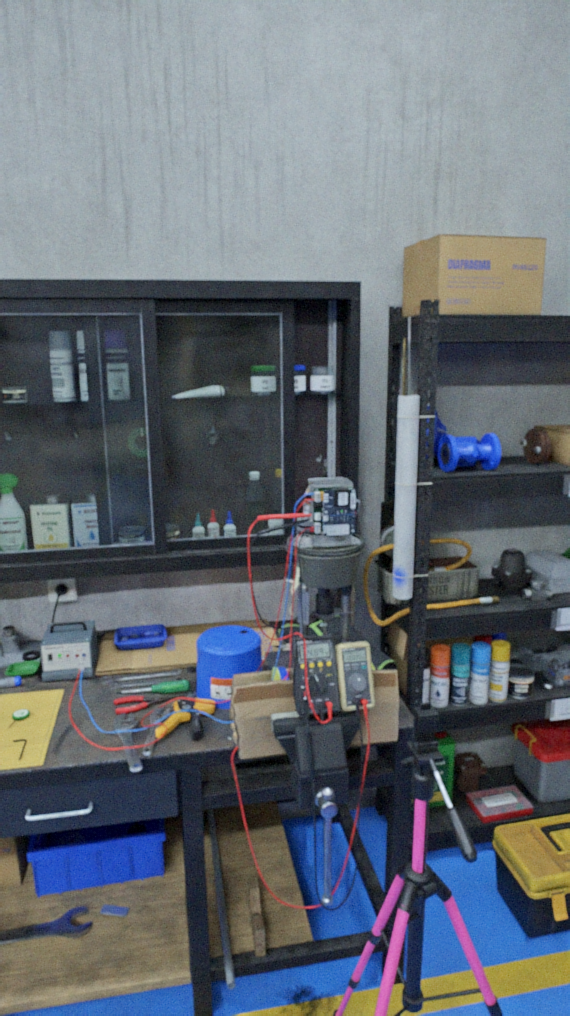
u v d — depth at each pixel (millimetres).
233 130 1962
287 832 2466
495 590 2325
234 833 2240
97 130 1896
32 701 1794
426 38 2003
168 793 1591
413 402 1912
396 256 2135
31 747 1584
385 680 1567
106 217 1952
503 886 2126
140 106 1902
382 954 1881
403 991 1329
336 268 2109
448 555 2412
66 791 1541
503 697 2230
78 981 1707
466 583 2232
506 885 2103
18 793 1520
